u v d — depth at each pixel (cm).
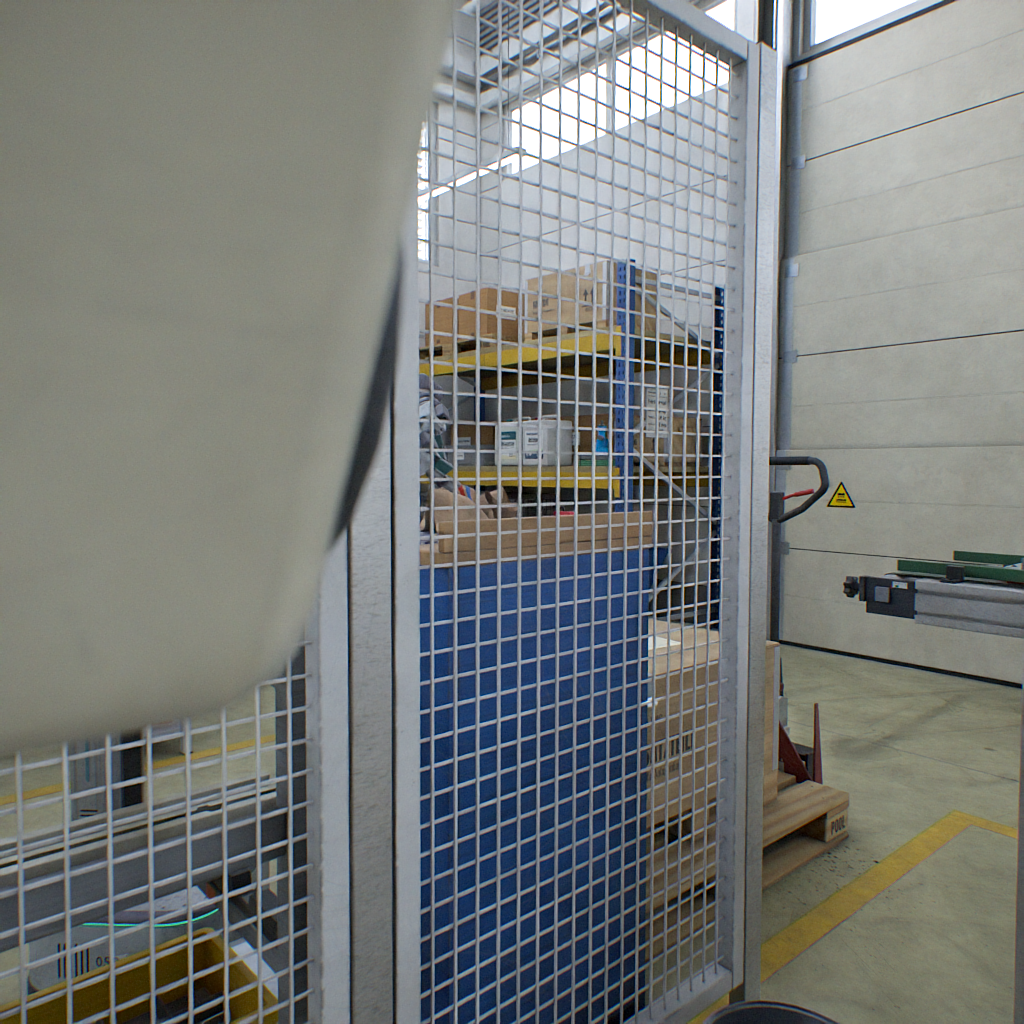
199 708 20.5
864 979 186.6
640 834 162.1
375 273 17.0
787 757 274.9
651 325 577.5
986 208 445.9
